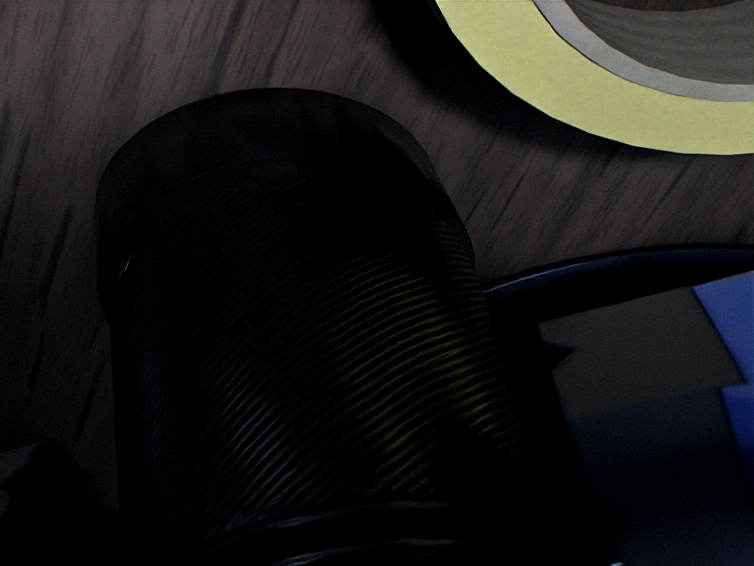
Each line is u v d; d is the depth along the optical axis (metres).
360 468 0.076
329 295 0.090
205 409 0.084
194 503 0.079
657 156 0.125
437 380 0.083
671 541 0.071
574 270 0.136
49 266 0.132
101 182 0.121
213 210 0.101
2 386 0.147
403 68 0.114
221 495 0.078
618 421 0.065
